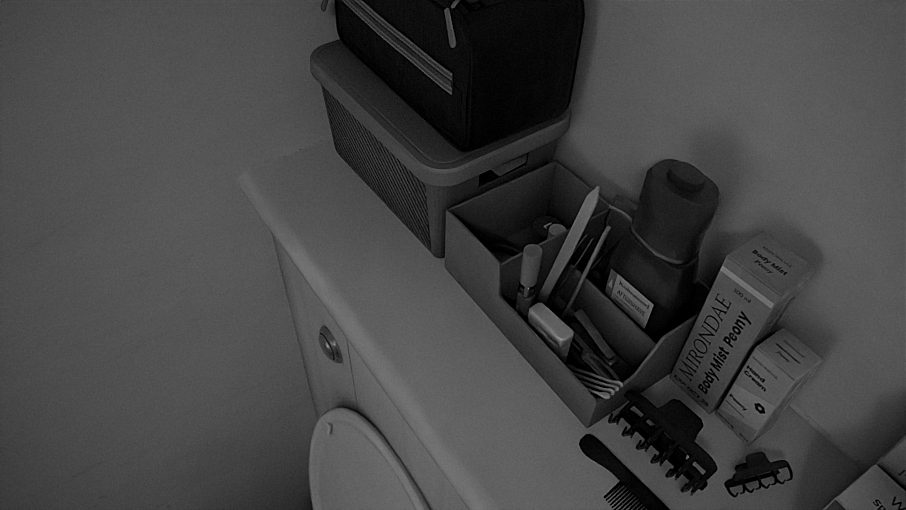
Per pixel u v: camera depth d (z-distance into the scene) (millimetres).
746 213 555
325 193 777
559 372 579
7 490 898
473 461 556
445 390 601
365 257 710
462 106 577
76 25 595
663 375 609
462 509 660
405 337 640
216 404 1046
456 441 568
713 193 501
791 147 495
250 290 933
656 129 601
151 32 637
